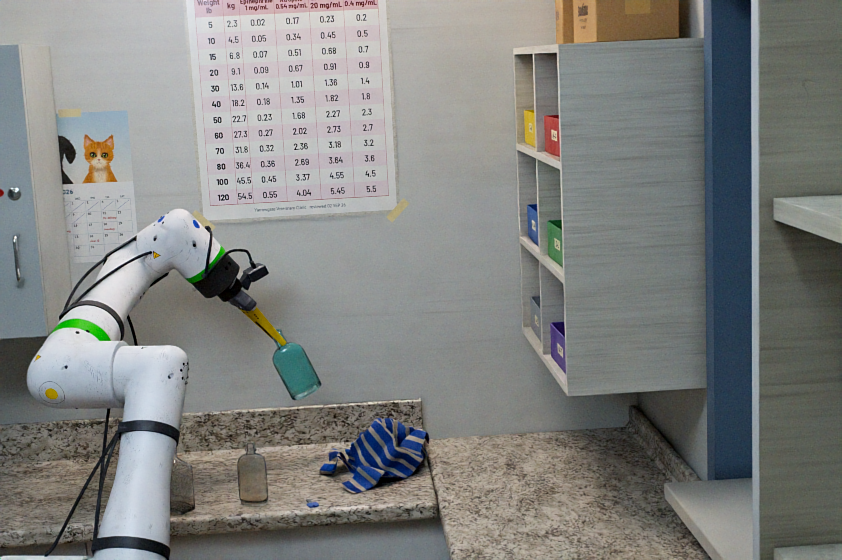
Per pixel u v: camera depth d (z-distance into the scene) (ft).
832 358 3.556
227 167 9.686
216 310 9.862
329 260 9.861
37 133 8.906
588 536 7.917
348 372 10.014
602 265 7.950
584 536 7.920
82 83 9.517
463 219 9.882
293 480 9.237
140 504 7.236
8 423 9.891
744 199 7.727
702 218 7.946
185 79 9.565
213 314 9.865
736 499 7.631
